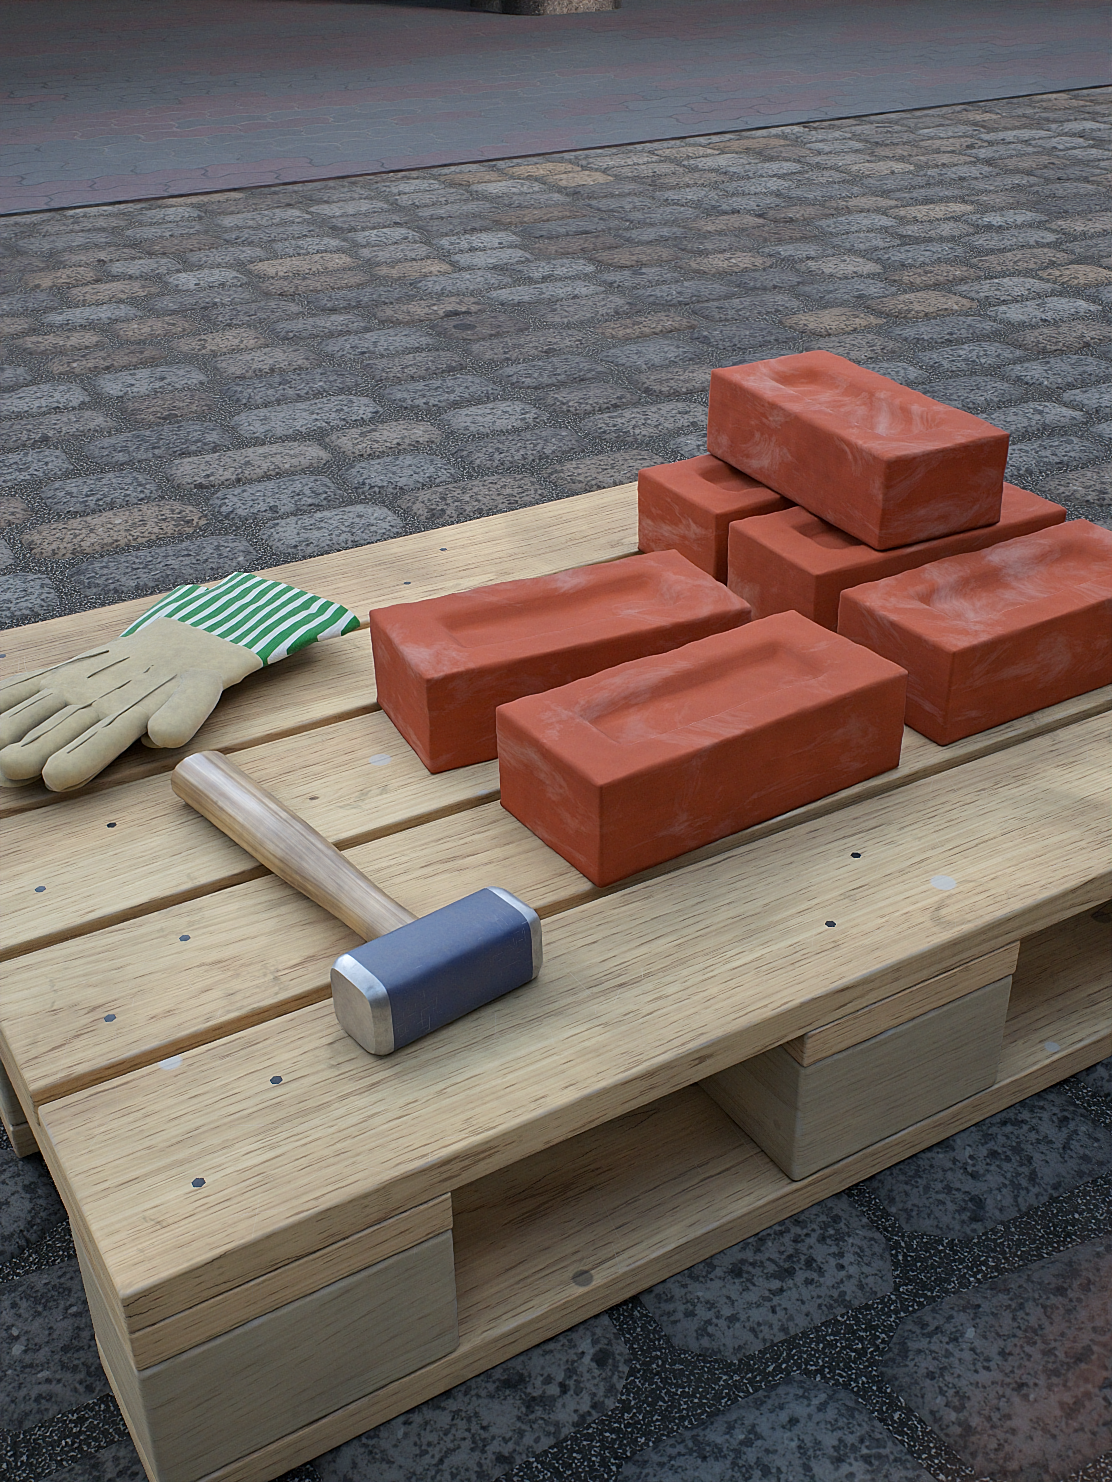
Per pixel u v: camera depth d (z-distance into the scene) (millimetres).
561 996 748
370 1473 698
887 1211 828
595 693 872
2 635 1086
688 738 829
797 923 794
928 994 794
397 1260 673
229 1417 661
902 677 888
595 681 883
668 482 1144
